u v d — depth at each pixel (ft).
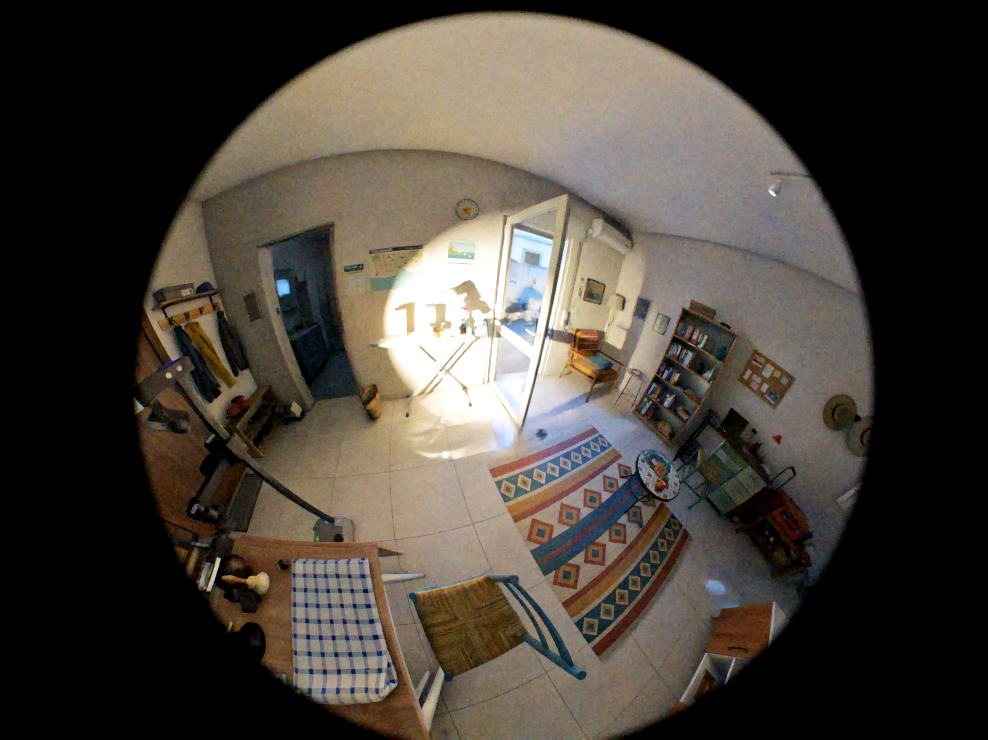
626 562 2.398
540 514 3.733
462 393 7.516
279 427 3.591
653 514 3.393
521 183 3.718
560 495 4.207
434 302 4.893
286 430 3.667
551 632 0.562
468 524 3.362
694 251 3.557
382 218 3.027
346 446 4.254
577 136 1.417
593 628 1.189
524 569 2.554
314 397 5.534
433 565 2.375
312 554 0.676
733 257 2.139
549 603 1.850
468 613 1.102
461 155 2.535
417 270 4.502
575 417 7.050
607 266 7.043
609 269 7.192
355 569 0.783
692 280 4.180
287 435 3.539
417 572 2.146
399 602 1.458
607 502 3.961
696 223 2.403
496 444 5.547
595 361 8.063
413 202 3.119
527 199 4.112
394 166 2.080
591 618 1.403
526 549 2.967
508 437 5.850
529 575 2.433
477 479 4.439
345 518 2.287
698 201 1.513
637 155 1.309
